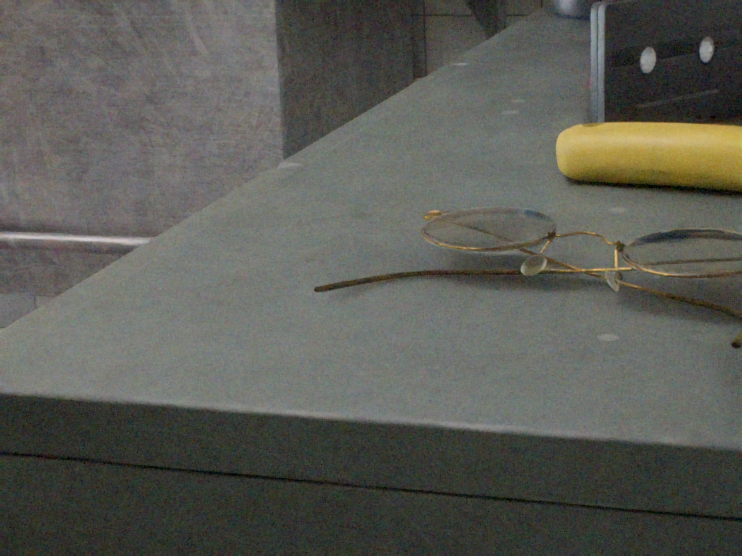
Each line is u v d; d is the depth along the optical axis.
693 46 0.722
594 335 0.452
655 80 0.709
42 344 0.462
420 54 2.649
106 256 2.139
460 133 0.742
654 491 0.381
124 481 0.425
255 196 0.633
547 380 0.418
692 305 0.475
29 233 2.090
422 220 0.586
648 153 0.610
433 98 0.835
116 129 2.070
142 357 0.447
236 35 1.977
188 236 0.591
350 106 2.255
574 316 0.469
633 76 0.699
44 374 0.436
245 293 0.504
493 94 0.841
